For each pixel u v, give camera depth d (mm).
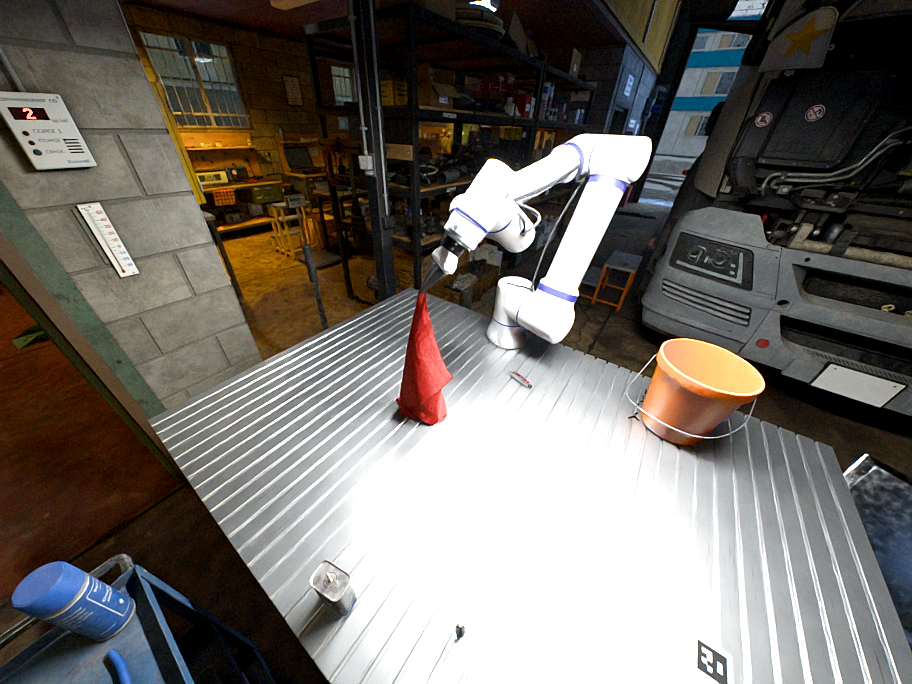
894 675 560
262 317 3008
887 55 1389
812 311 1735
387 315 1580
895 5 1175
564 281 1123
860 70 1459
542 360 1316
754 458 945
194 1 3629
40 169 836
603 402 1124
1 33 739
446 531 746
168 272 1184
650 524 777
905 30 1286
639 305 2674
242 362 1559
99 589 516
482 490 834
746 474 898
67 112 837
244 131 4995
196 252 1234
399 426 1012
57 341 1109
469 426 1012
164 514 1485
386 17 1761
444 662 560
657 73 7237
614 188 1012
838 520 794
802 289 1794
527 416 1056
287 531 741
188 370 1366
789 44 1433
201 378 1422
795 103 1563
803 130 1587
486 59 2879
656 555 717
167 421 983
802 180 1681
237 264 4079
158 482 1615
